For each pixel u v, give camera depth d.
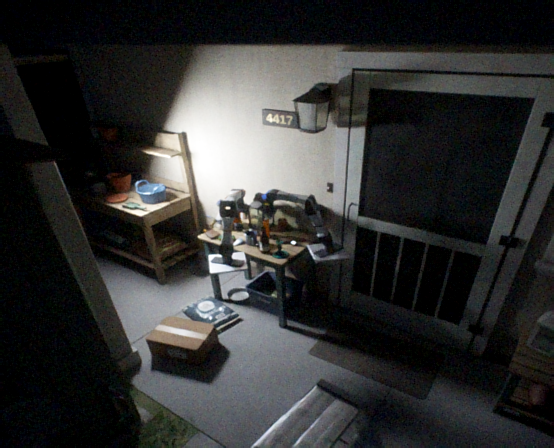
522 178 1.894
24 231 1.433
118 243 3.693
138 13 0.913
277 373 2.566
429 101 2.072
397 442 2.126
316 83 2.254
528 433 2.147
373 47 1.982
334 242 2.717
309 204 2.401
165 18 0.877
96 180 3.384
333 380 2.502
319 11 0.686
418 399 2.359
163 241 3.571
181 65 2.741
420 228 2.357
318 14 0.689
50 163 1.799
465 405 2.312
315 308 3.127
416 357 2.640
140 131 3.277
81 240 2.053
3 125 1.656
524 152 1.831
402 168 2.353
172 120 3.087
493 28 0.565
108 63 3.151
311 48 2.162
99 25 1.004
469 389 2.410
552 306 2.176
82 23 1.035
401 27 0.629
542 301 2.193
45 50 3.697
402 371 2.542
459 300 2.473
